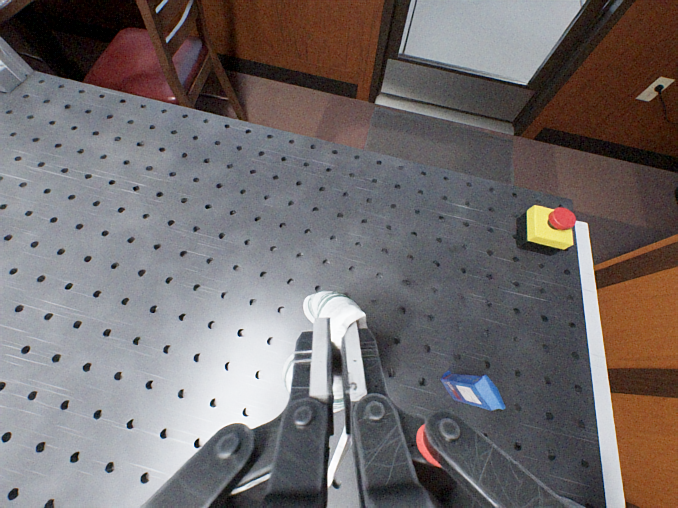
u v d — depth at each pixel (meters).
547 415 0.428
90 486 0.351
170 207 0.516
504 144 1.717
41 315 0.428
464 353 0.446
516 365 0.444
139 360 0.412
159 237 0.491
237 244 0.496
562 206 0.580
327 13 1.411
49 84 0.620
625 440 0.882
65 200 0.508
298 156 0.584
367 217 0.535
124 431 0.376
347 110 1.760
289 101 1.758
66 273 0.456
